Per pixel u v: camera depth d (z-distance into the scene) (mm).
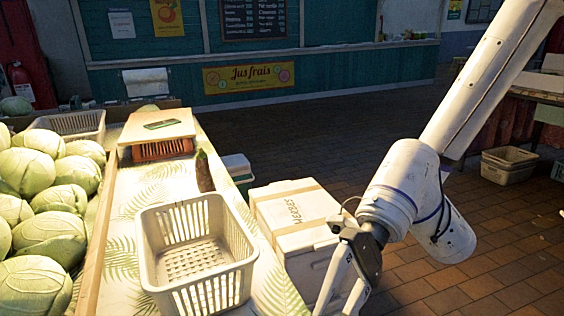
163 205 795
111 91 4794
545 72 2389
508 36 625
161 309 580
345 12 5753
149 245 763
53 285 600
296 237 1290
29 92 3269
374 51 6250
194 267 767
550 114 2308
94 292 669
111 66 4671
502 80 648
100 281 731
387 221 554
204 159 883
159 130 1397
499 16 645
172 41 4891
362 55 6181
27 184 894
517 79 2460
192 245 837
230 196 1070
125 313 652
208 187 933
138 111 1714
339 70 6107
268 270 751
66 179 1010
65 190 905
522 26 612
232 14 5065
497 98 666
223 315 640
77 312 597
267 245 835
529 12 604
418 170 602
